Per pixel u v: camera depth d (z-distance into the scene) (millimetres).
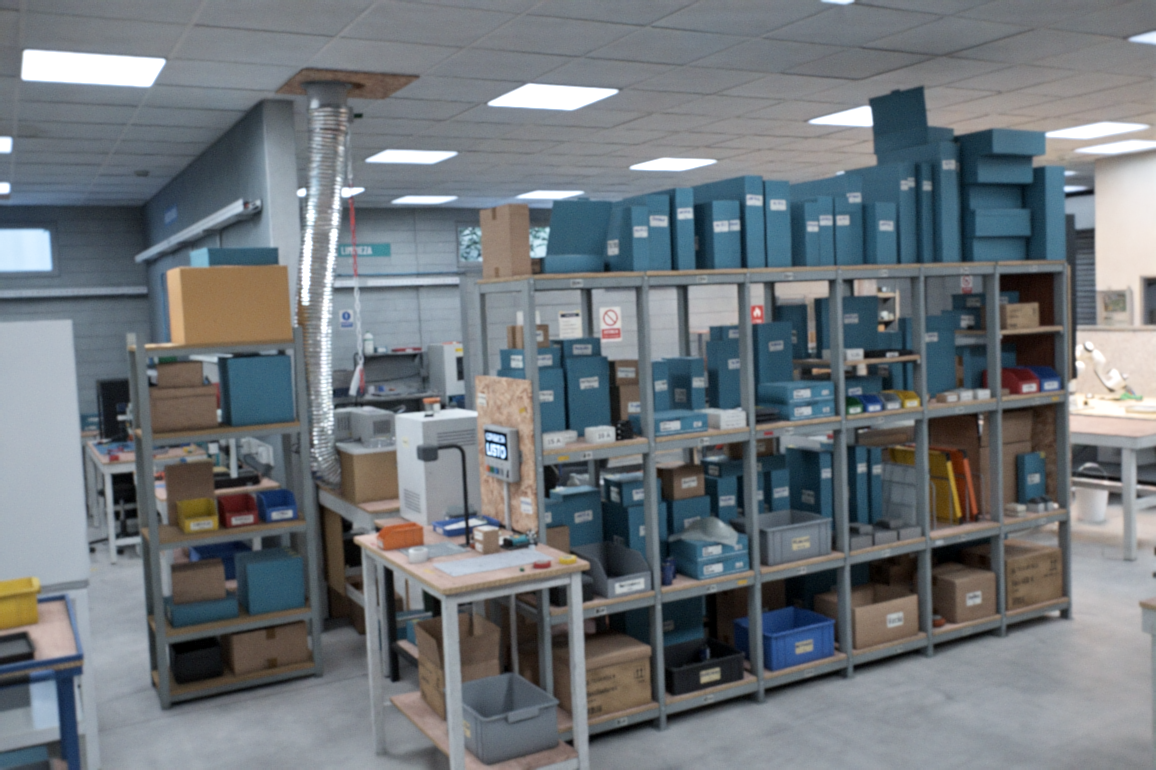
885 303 15819
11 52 4636
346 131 5497
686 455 5124
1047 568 5671
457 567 3753
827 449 5406
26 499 4134
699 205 4713
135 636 6187
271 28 4431
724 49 5150
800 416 4823
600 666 4357
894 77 6004
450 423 4951
